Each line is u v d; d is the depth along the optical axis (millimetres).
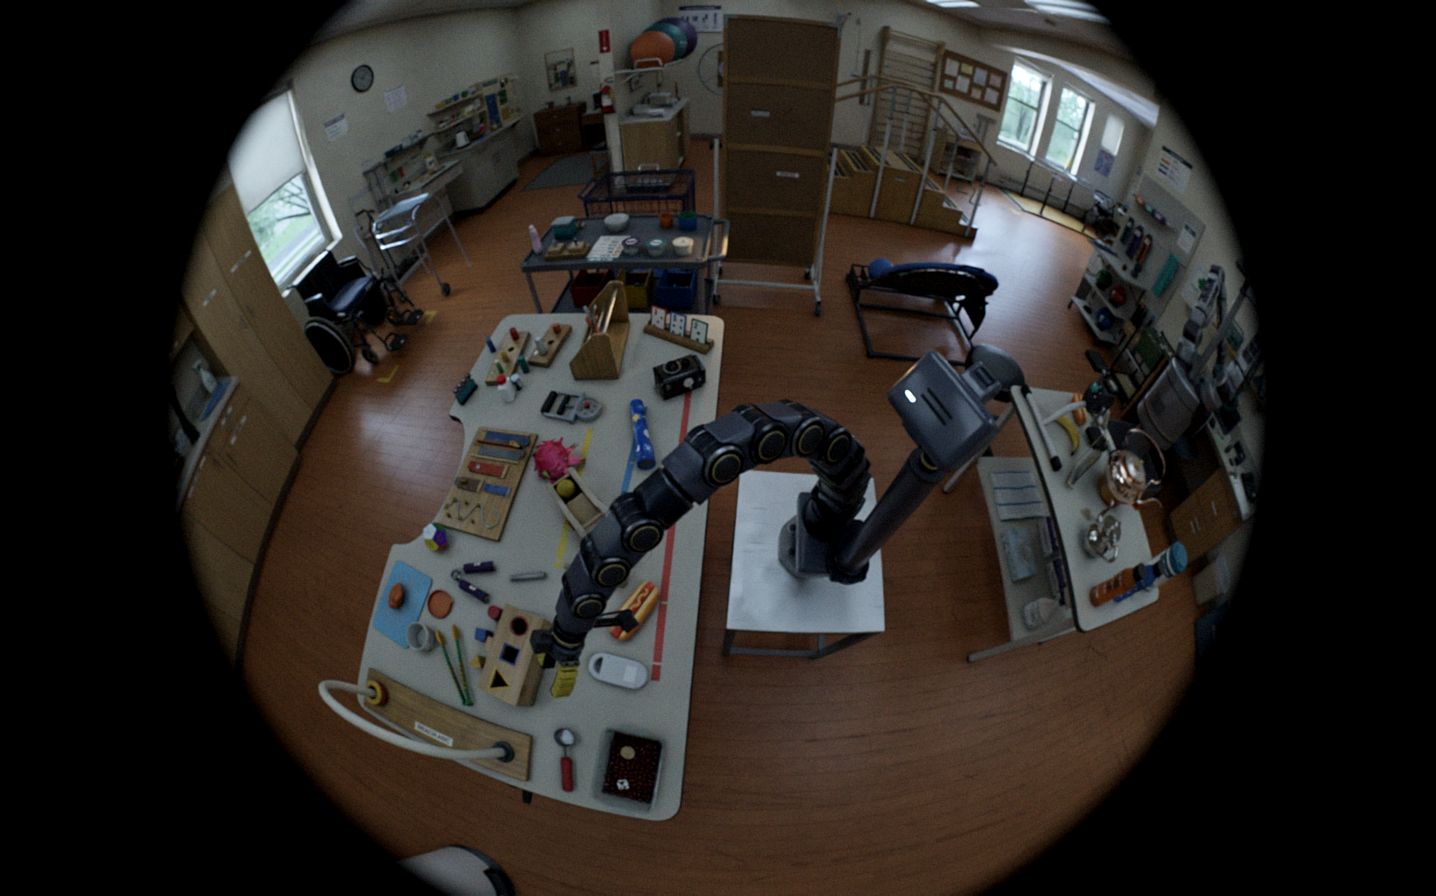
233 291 1098
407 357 2481
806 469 1941
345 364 2337
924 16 3404
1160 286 1799
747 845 890
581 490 942
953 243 3559
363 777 773
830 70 1611
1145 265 1988
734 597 884
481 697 675
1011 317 2800
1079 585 800
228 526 1047
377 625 730
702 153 5061
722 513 1802
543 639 415
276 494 1544
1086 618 731
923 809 906
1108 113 3331
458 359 2443
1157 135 1293
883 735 1159
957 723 1137
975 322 2457
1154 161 1476
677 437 1143
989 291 2161
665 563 918
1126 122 3237
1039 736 989
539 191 4360
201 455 872
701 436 429
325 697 349
